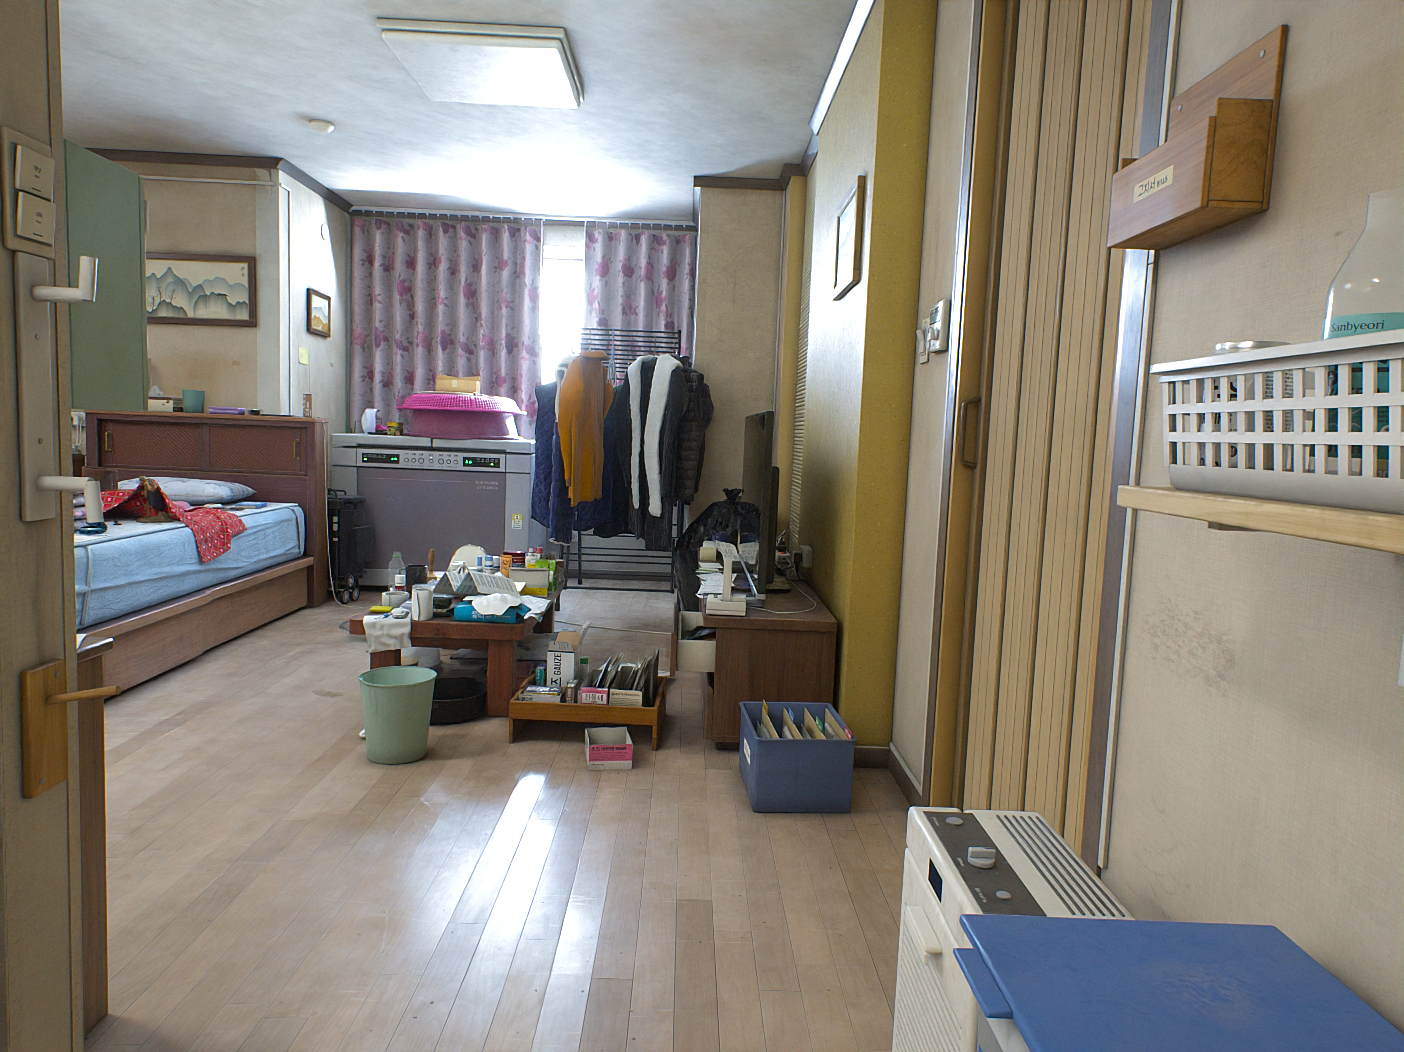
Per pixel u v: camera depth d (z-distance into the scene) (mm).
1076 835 1686
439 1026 1546
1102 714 1424
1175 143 1135
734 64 3383
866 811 2505
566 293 6155
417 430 5394
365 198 5670
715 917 1926
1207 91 1200
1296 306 1018
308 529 4847
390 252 5949
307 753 2770
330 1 3016
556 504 4592
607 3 2943
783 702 2784
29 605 1021
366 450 5307
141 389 1220
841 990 1691
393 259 5950
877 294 2706
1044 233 1959
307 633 4302
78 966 1130
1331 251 967
